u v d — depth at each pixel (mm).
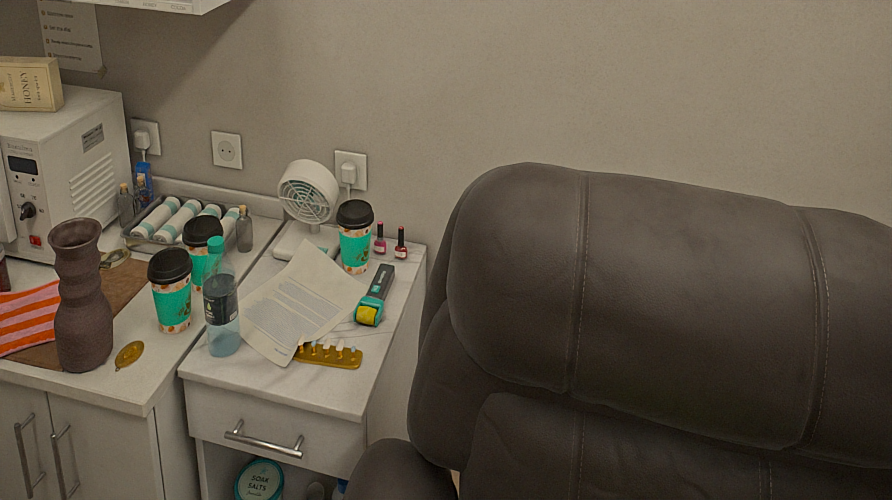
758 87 1301
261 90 1601
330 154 1602
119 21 1652
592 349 743
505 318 776
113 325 1324
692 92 1337
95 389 1178
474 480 867
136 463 1219
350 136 1573
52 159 1422
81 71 1728
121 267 1484
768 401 698
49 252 1463
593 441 805
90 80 1729
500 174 859
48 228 1443
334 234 1581
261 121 1627
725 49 1296
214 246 1198
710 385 710
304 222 1624
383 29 1473
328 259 1496
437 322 917
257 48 1570
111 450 1227
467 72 1450
